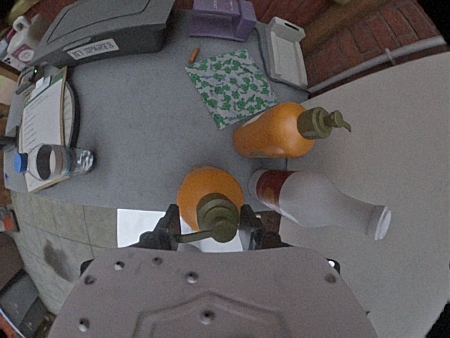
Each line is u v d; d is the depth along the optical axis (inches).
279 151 7.48
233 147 13.16
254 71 12.82
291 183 7.75
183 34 11.23
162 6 6.23
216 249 17.98
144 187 12.06
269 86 13.23
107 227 38.00
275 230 29.41
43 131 8.28
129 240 15.89
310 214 6.33
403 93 2.63
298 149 6.88
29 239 29.02
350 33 8.43
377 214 3.24
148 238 3.20
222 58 12.15
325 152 9.13
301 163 11.86
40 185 8.63
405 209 3.10
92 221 36.84
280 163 14.14
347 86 6.34
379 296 2.85
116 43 8.07
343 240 6.84
